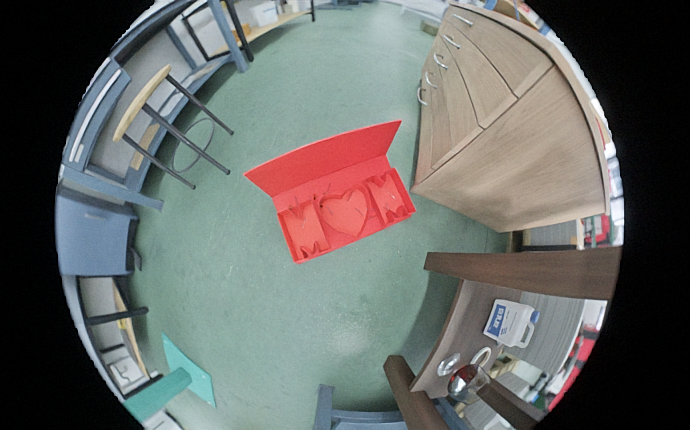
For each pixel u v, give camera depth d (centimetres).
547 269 9.1
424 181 46.3
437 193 49.9
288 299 50.8
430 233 55.0
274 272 52.2
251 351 46.2
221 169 53.0
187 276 50.3
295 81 67.7
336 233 54.0
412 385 26.6
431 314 49.9
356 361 46.8
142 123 41.1
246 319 48.8
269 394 41.5
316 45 77.7
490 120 16.0
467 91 20.8
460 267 33.3
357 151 46.5
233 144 60.6
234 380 41.8
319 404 32.9
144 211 54.8
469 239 54.8
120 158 32.0
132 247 44.9
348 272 52.7
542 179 16.1
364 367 46.2
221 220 54.8
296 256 51.3
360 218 54.4
